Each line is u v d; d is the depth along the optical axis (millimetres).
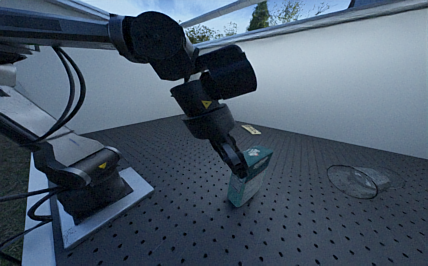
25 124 174
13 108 172
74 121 584
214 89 144
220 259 186
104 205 245
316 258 191
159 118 955
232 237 221
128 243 201
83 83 163
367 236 223
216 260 185
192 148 515
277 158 463
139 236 210
